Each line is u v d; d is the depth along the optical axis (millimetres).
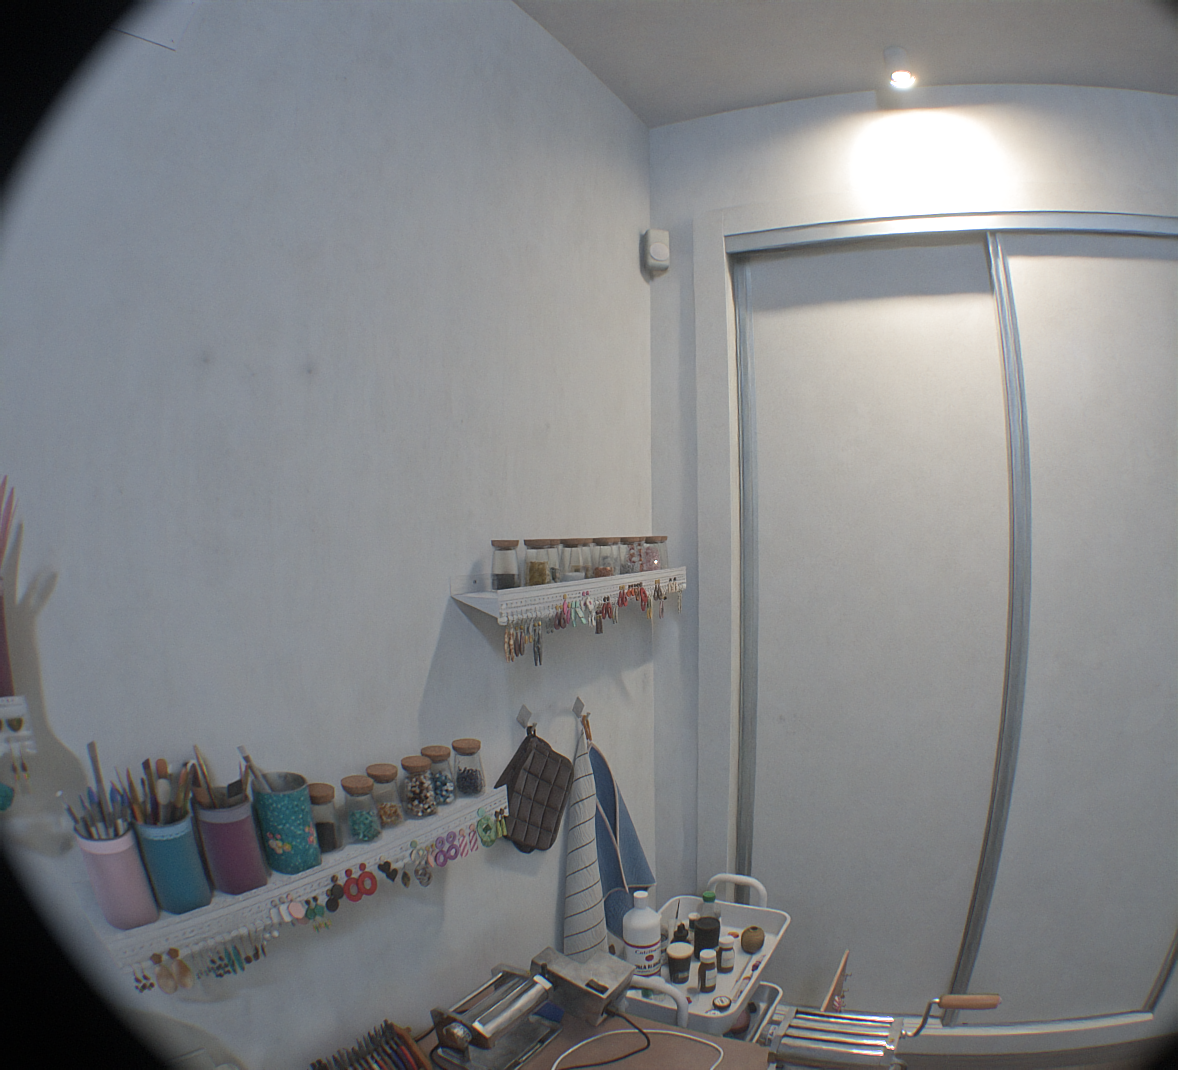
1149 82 1067
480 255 1108
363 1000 759
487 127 1095
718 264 1633
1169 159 1113
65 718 449
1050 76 1207
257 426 720
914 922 1451
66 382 465
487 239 1123
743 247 1610
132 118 467
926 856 1453
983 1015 1297
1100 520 1275
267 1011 593
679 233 1692
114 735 506
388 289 916
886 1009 1456
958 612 1453
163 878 467
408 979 856
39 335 423
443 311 1031
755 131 1600
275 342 737
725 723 1615
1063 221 1264
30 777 388
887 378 1528
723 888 1606
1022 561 1359
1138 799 1190
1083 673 1282
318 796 709
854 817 1540
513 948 1119
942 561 1472
